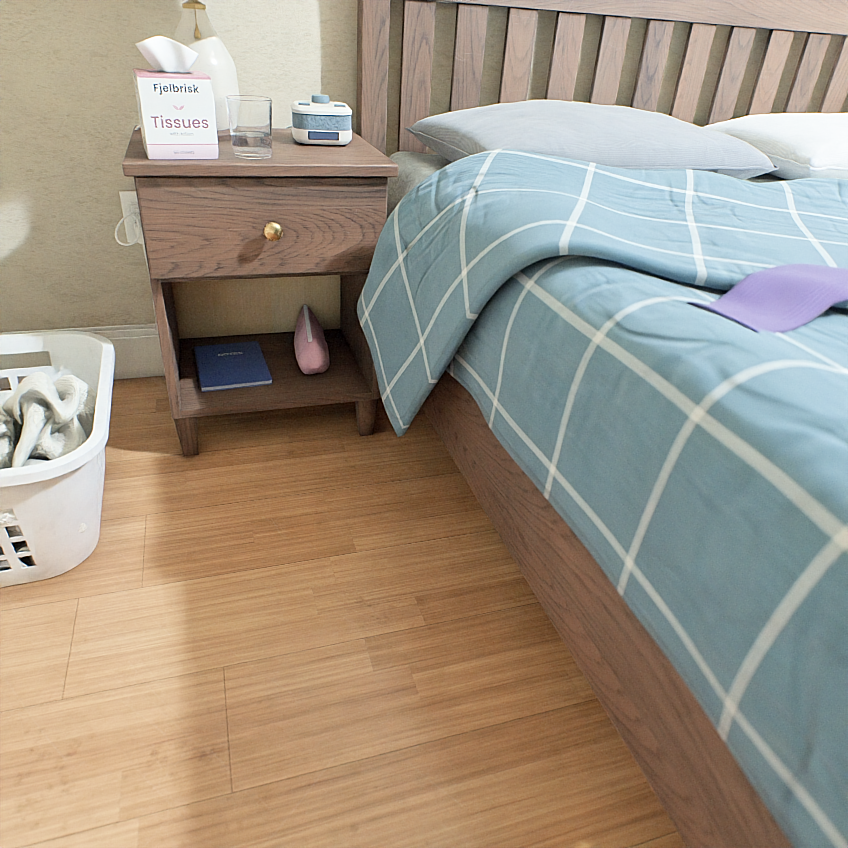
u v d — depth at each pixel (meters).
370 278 1.192
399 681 0.969
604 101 1.647
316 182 1.176
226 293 1.608
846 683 0.415
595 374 0.682
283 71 1.450
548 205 0.886
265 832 0.780
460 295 0.913
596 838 0.798
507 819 0.811
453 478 1.407
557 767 0.872
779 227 0.961
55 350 1.316
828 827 0.431
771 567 0.470
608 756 0.890
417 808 0.815
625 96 1.713
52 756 0.841
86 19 1.302
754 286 0.725
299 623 1.048
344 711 0.922
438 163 1.451
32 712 0.890
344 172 1.169
